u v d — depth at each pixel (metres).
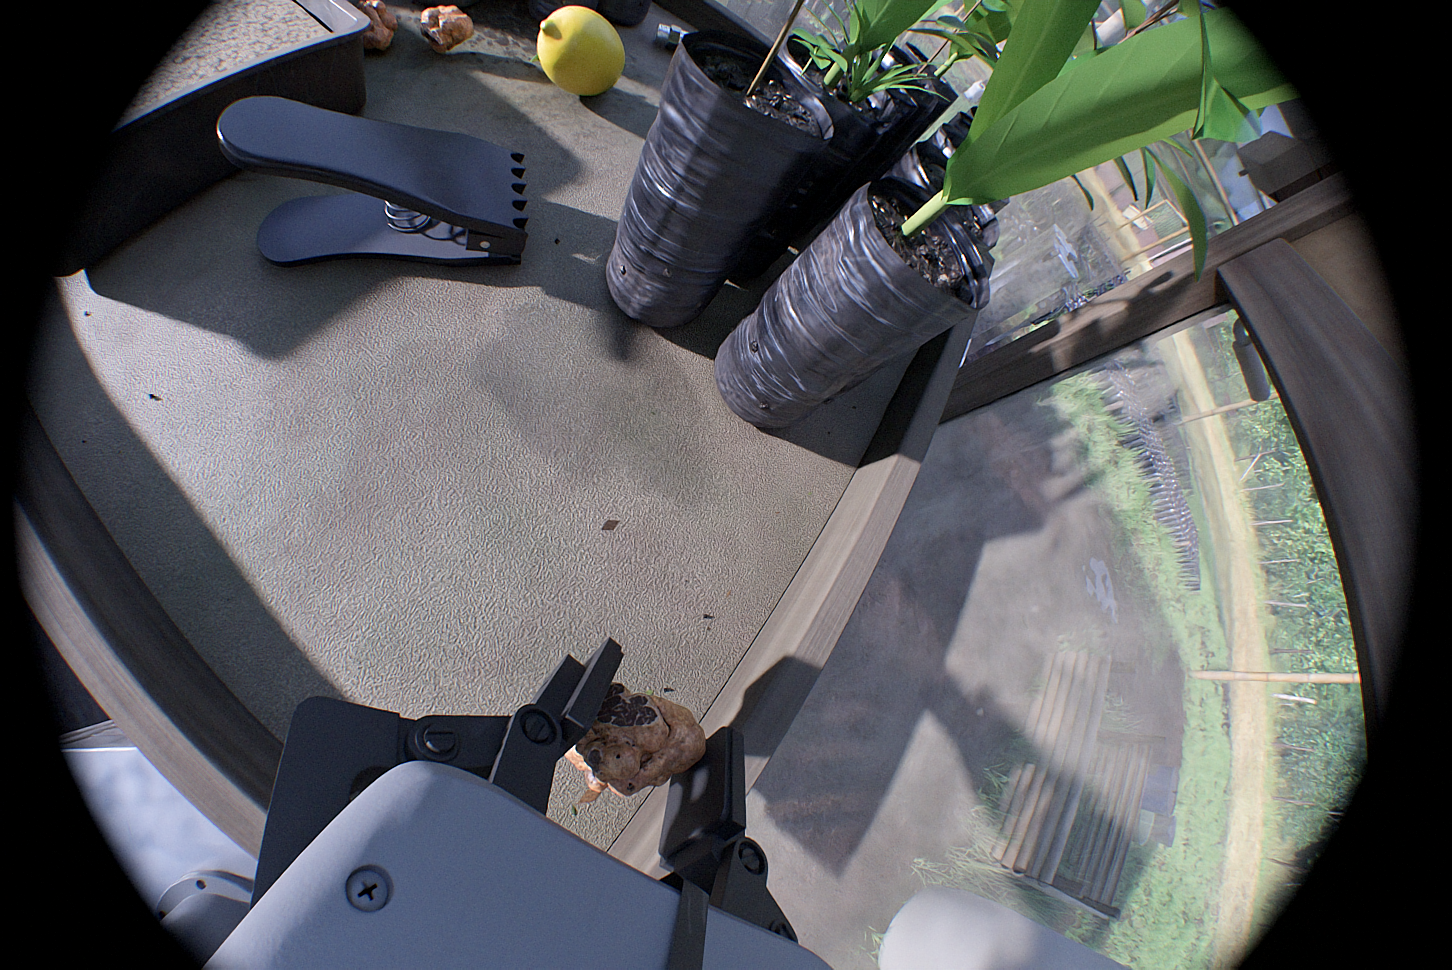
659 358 0.237
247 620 0.124
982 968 0.710
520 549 0.181
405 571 0.158
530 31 0.258
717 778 0.107
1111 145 0.070
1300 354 0.157
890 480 0.238
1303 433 0.141
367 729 0.058
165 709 0.080
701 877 0.084
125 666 0.075
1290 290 0.177
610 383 0.222
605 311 0.229
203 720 0.091
